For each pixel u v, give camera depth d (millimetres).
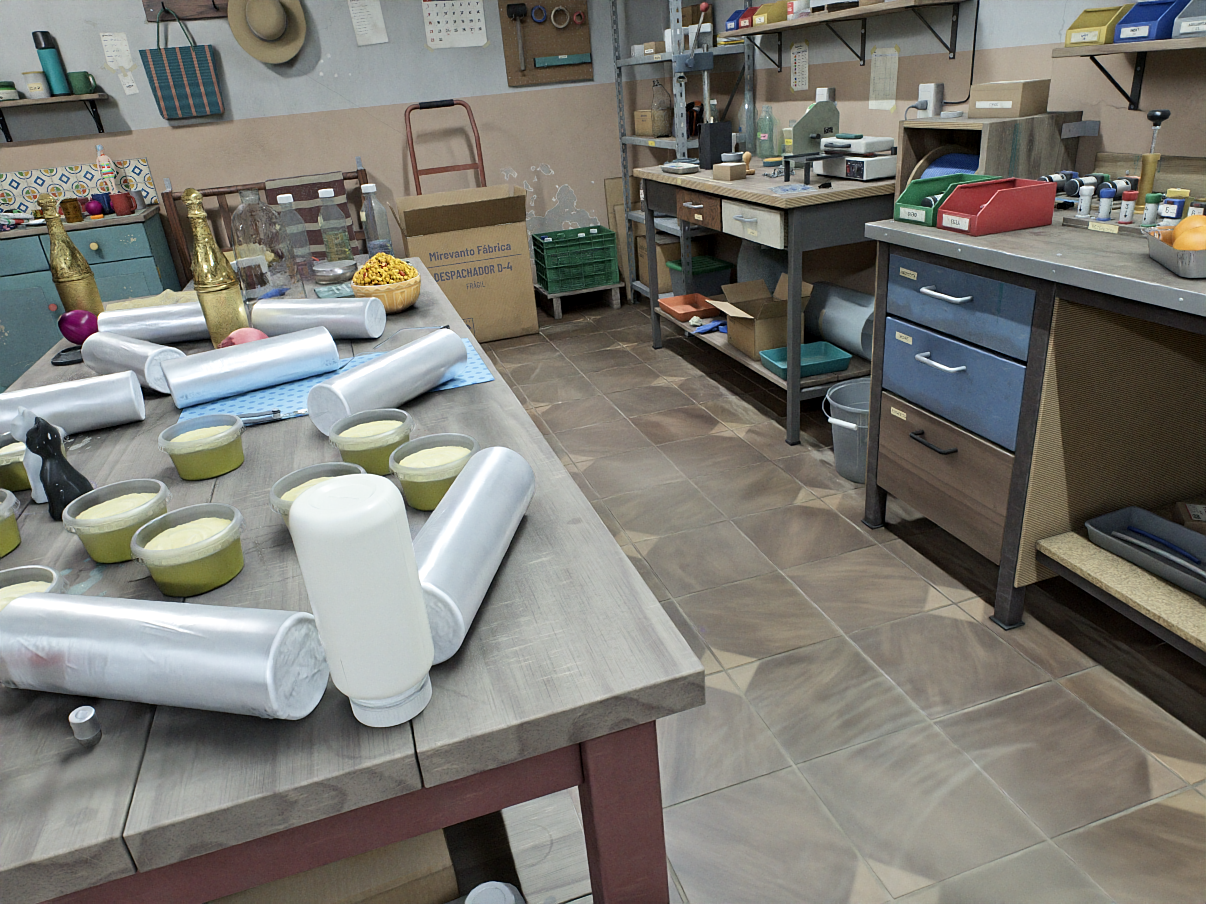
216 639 567
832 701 1629
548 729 578
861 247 3094
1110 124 2019
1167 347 1600
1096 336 1534
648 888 718
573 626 662
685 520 2338
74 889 513
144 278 3669
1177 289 1224
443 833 908
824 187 2476
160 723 600
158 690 576
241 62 3873
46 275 3553
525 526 820
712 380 3369
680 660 612
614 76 4406
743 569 2084
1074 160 2112
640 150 4596
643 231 4674
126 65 3742
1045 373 1536
